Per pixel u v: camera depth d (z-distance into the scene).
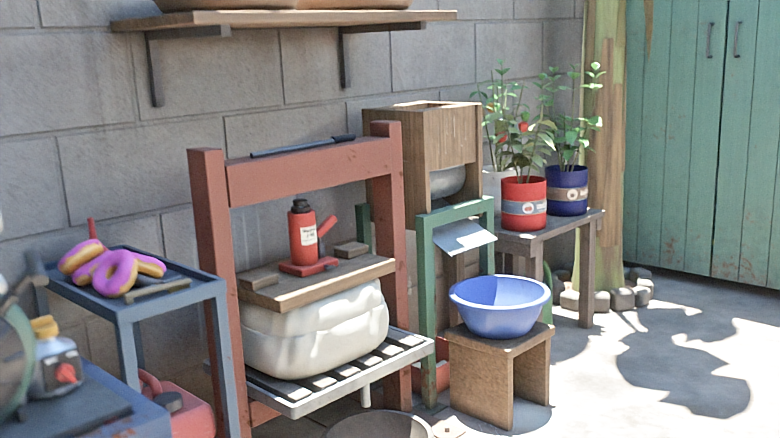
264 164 1.722
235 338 1.739
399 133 2.039
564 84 3.249
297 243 1.863
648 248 3.361
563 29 3.183
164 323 1.992
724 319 2.866
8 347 1.064
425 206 2.137
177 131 1.940
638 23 3.180
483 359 2.131
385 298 2.162
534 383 2.266
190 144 1.973
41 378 1.201
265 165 1.724
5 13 1.605
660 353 2.590
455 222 2.307
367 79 2.401
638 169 3.317
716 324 2.821
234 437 1.601
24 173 1.680
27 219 1.698
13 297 1.052
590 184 3.003
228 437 1.602
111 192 1.833
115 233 1.856
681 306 3.019
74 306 1.807
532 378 2.267
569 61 3.253
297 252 1.869
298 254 1.870
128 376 1.399
